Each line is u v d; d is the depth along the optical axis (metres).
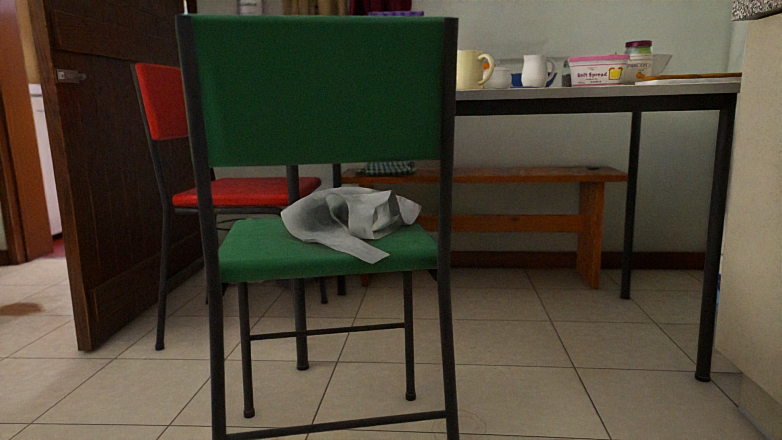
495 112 1.362
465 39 2.287
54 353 1.689
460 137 2.366
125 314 1.863
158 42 2.077
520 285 2.210
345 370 1.530
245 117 0.803
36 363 1.627
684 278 2.266
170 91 1.670
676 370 1.504
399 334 1.761
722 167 1.337
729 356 1.229
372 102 0.825
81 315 1.657
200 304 2.071
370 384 1.451
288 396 1.401
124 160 1.864
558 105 1.346
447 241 0.900
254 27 0.769
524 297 2.074
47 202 3.058
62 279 2.422
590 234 2.164
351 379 1.479
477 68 1.367
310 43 0.786
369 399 1.378
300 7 2.200
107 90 1.773
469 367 1.533
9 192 2.602
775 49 1.063
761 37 1.109
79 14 1.640
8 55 2.607
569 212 2.388
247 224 1.174
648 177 2.332
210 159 0.814
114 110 1.811
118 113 1.833
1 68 2.551
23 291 2.275
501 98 1.294
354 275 2.382
